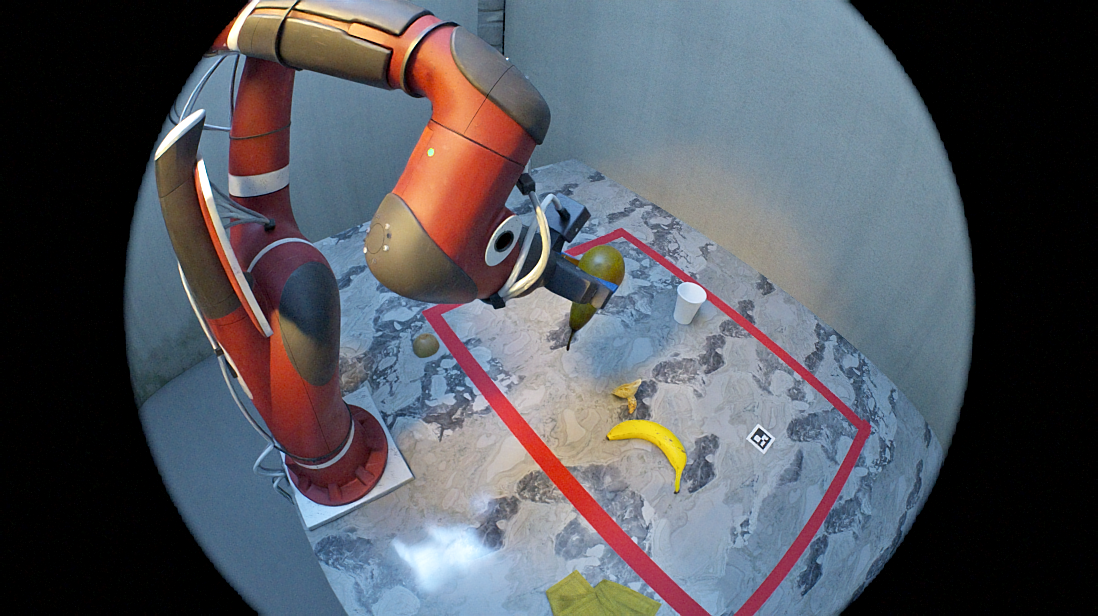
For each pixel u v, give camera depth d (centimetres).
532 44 161.7
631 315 93.5
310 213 167.5
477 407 73.5
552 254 44.1
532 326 89.4
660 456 67.5
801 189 98.6
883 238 81.0
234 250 45.0
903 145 63.2
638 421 69.4
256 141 39.9
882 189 75.7
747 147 107.7
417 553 52.2
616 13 119.2
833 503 57.3
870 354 95.7
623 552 54.5
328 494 55.0
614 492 62.4
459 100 24.3
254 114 37.8
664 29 108.6
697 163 125.9
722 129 111.9
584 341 87.0
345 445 54.3
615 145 152.8
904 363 84.4
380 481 59.4
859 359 85.4
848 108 74.0
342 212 179.4
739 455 67.3
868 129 71.6
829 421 71.9
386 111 163.1
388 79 24.9
